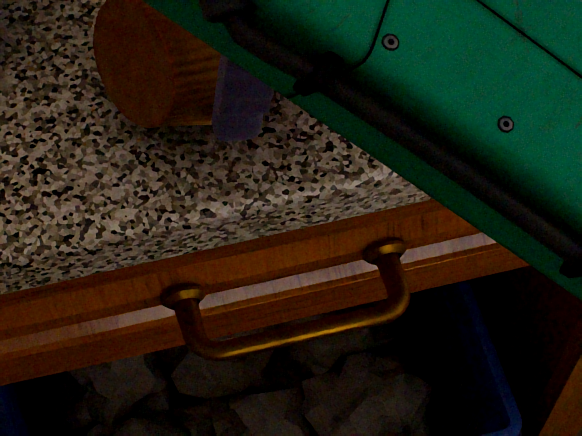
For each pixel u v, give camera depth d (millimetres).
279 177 603
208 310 746
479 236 759
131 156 608
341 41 336
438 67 343
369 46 337
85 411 1271
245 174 604
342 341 1288
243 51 365
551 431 1213
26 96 621
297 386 1303
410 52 340
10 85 624
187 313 706
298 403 1277
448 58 344
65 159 607
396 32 340
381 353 1305
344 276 752
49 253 592
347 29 335
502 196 354
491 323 1370
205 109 581
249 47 340
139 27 568
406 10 341
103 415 1267
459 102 343
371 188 610
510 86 349
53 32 636
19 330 709
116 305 711
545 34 354
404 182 612
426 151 348
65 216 595
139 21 567
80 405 1276
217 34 363
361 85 349
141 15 564
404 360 1319
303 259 719
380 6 339
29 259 592
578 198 353
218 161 607
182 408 1271
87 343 742
